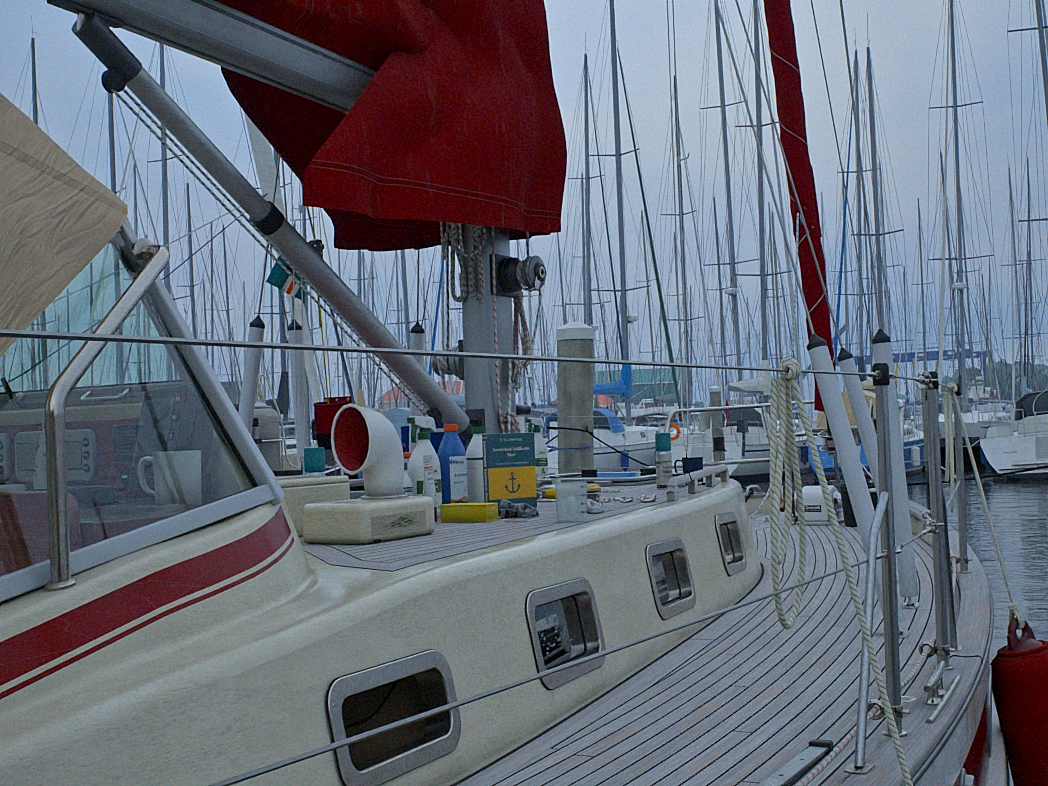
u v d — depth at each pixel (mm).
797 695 2609
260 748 1683
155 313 1967
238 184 3376
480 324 4371
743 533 4418
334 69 3692
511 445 3454
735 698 2606
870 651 1781
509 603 2392
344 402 4693
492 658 2276
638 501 3825
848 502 6510
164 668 1629
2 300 1676
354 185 3460
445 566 2237
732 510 4302
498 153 3998
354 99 3787
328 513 2711
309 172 3346
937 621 2728
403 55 3803
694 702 2585
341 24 3644
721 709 2512
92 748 1447
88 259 1840
